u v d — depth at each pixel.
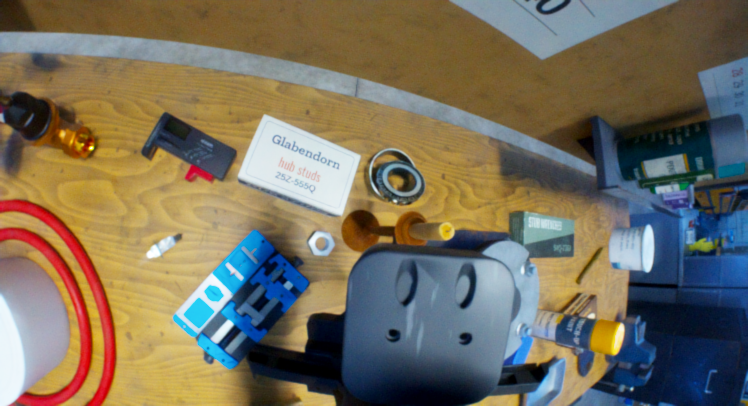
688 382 0.952
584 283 0.708
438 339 0.073
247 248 0.326
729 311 1.189
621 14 0.161
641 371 0.674
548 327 0.521
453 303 0.074
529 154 0.620
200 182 0.314
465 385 0.072
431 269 0.075
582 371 0.668
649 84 0.242
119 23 0.175
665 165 0.289
